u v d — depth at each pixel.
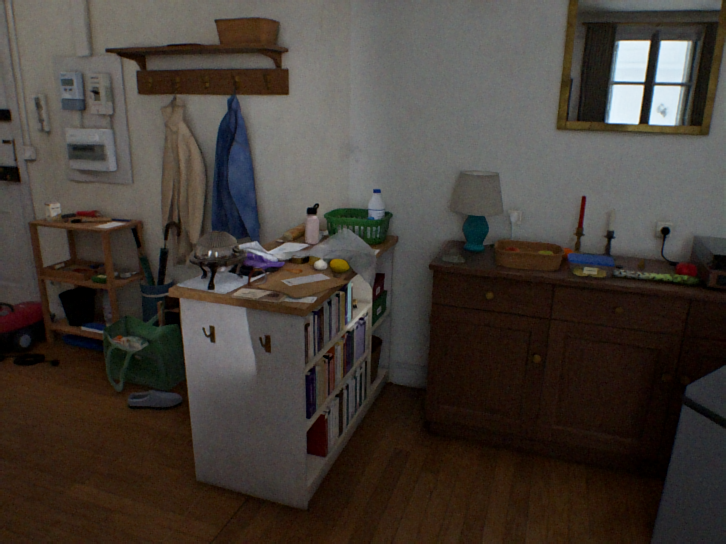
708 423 1.672
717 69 2.188
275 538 1.964
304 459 2.035
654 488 2.251
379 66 2.649
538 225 2.611
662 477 2.312
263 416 2.042
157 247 3.392
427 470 2.355
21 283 3.898
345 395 2.441
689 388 1.732
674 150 2.336
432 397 2.522
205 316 2.002
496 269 2.264
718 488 1.653
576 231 2.473
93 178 3.390
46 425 2.610
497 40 2.447
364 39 2.636
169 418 2.701
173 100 3.007
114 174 3.328
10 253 3.847
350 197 2.884
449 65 2.543
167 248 3.210
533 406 2.373
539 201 2.579
